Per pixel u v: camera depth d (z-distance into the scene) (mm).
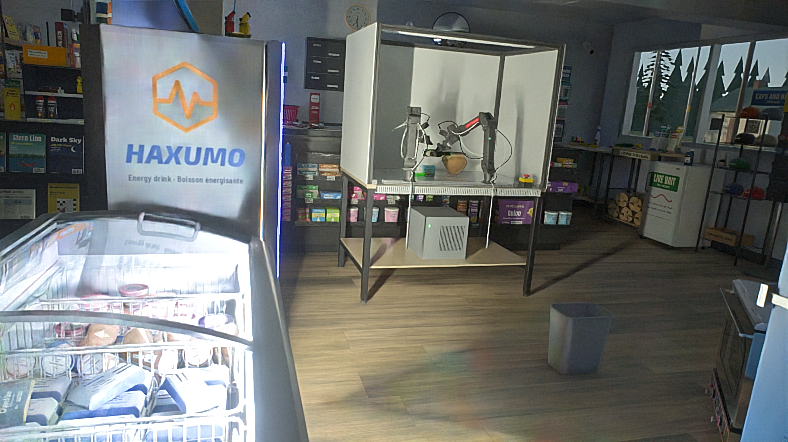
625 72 6841
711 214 5394
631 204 6138
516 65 3914
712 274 4588
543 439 2098
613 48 7066
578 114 7208
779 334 1155
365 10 6150
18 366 1064
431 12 6378
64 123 3677
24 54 3557
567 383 2549
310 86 6012
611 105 7095
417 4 6313
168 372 1088
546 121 3540
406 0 6269
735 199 5303
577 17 6710
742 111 4976
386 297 3501
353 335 2902
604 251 5112
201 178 1705
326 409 2195
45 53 3587
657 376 2683
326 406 2216
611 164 6430
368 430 2075
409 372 2546
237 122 1696
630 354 2912
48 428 832
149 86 1606
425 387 2421
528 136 3753
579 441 2101
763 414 1188
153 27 1577
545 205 4821
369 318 3144
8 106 3637
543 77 3576
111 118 1599
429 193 3281
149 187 1670
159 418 876
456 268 4239
